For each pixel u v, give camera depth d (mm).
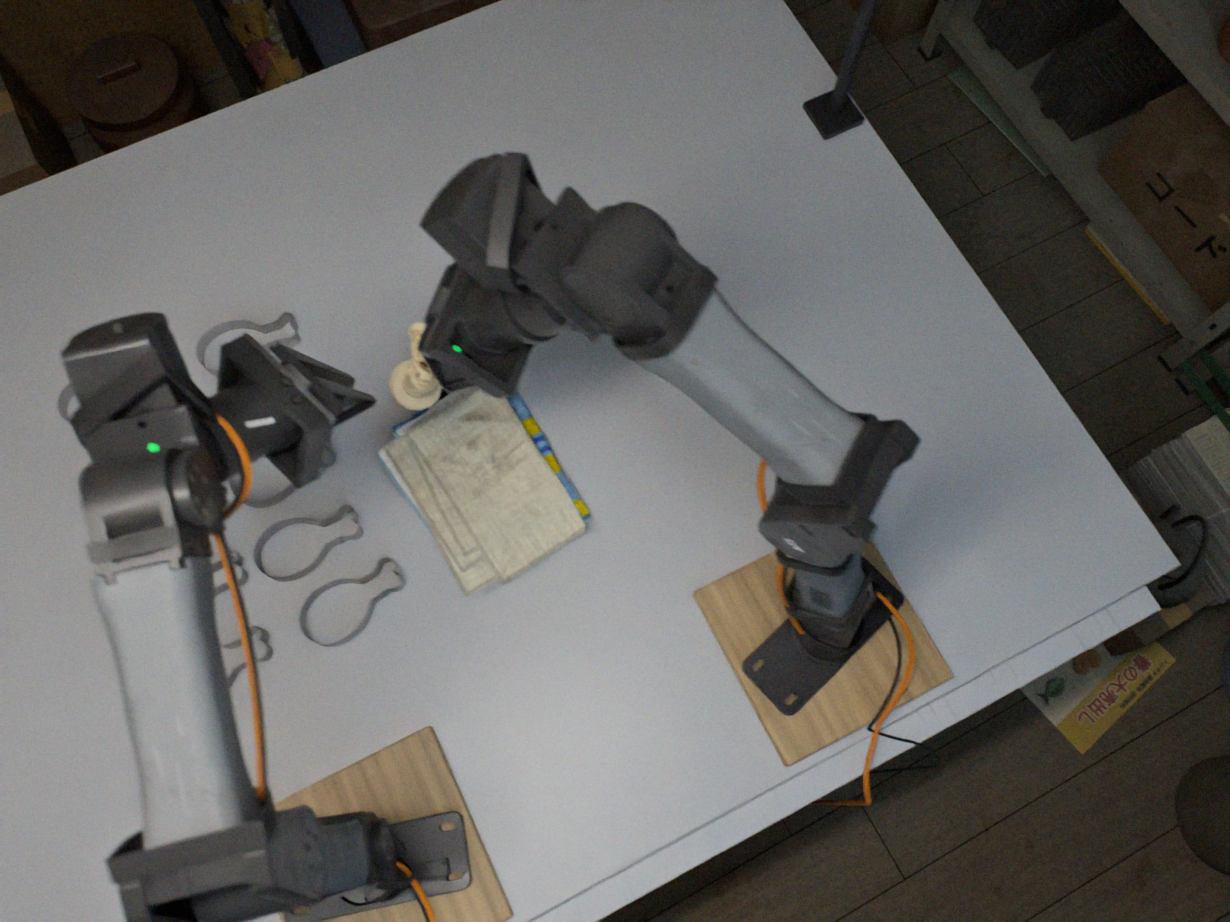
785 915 1652
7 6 1861
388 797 1023
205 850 562
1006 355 1207
